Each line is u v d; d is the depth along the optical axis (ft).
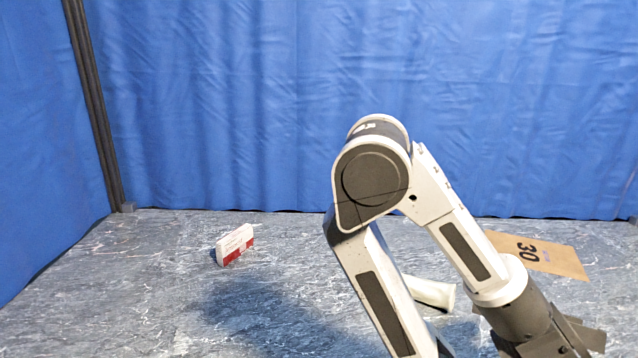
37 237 2.450
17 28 2.222
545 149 3.166
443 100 2.989
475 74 2.874
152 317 2.113
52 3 2.516
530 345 1.034
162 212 3.289
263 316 2.148
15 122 2.244
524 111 3.020
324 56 2.838
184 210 3.338
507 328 1.018
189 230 3.017
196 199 3.349
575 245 2.993
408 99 2.979
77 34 2.663
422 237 3.032
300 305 2.243
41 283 2.354
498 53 2.838
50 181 2.533
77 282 2.374
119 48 2.828
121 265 2.555
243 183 3.274
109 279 2.412
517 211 3.432
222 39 2.799
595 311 2.279
